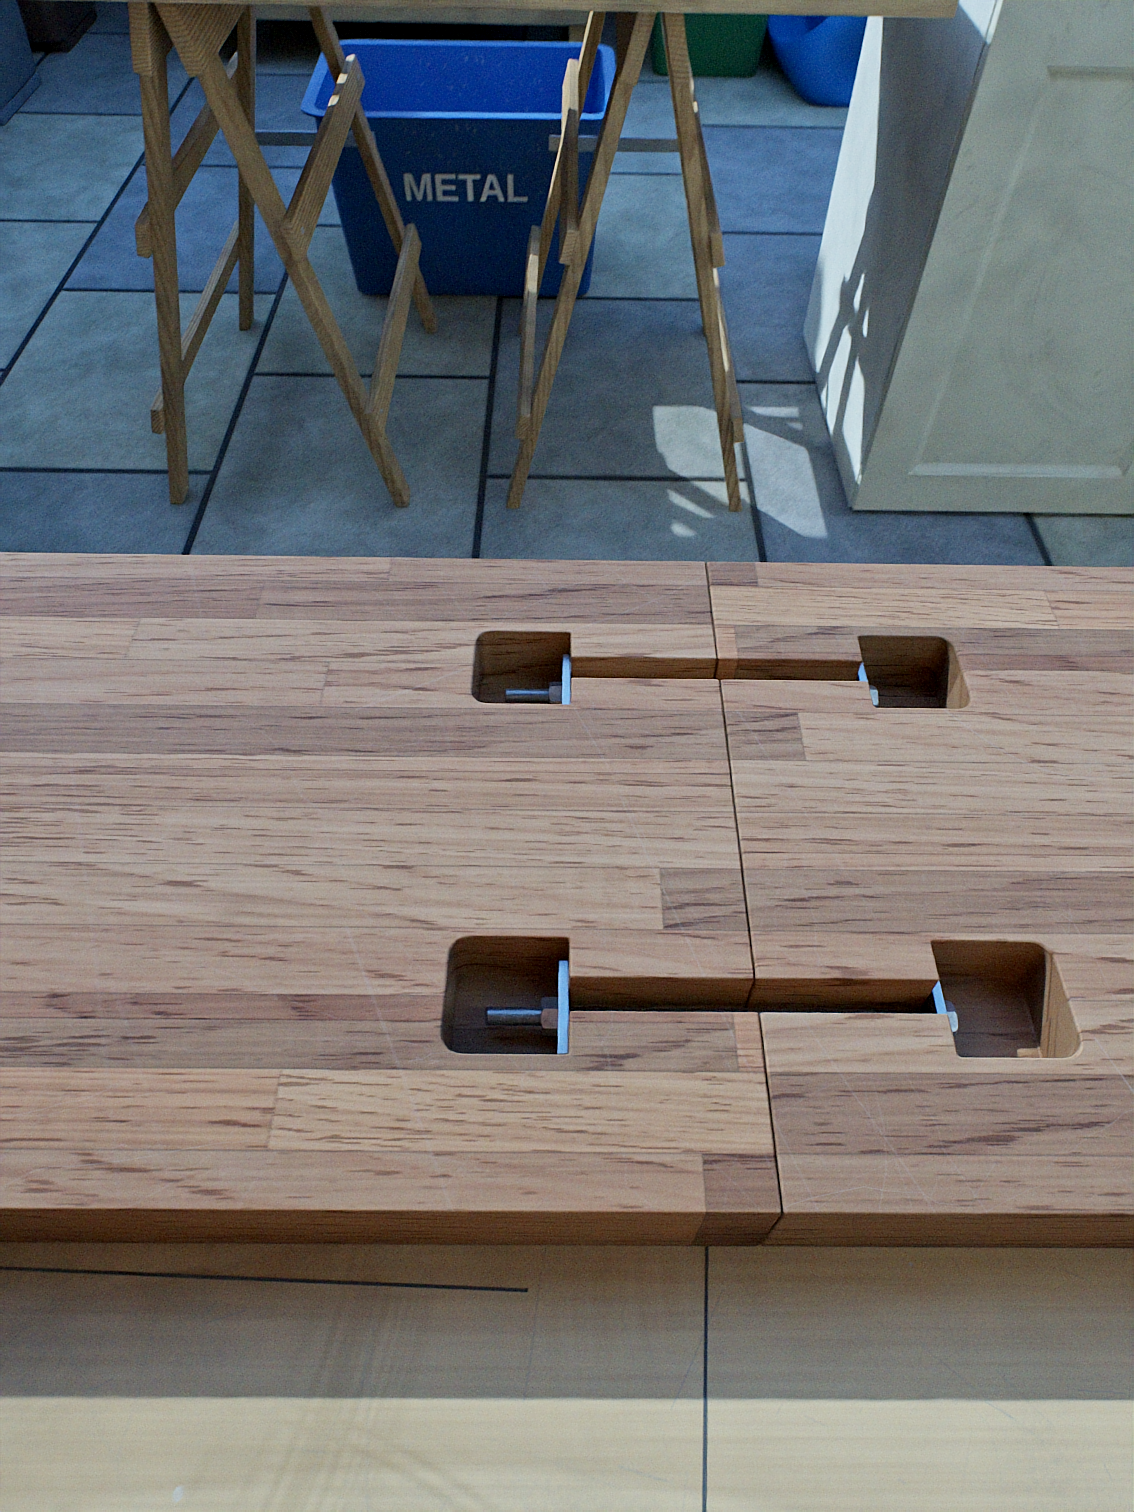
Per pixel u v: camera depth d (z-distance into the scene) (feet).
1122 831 1.071
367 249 6.532
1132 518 5.472
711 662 1.224
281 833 1.053
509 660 1.283
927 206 4.330
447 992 0.960
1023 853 1.052
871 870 1.036
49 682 1.177
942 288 4.447
